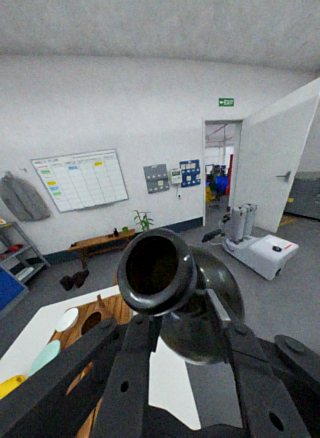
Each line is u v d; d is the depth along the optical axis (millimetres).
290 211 2102
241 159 1877
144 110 1342
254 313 804
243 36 1086
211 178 9008
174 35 1004
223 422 452
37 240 1583
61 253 1752
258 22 985
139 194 1726
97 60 1080
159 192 1796
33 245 1560
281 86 1641
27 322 973
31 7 706
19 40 850
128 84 1212
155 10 825
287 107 1194
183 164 1720
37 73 1009
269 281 1007
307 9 929
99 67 1103
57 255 1747
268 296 893
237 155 1959
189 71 1302
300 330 674
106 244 1899
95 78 1127
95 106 1213
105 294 474
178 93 1361
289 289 911
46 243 1633
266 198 1659
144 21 878
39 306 1112
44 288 1334
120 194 1641
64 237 1670
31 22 771
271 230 1699
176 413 201
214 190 4725
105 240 1555
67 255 1791
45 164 1280
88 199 1552
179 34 1002
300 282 946
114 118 1298
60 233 1633
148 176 1632
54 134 1211
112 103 1241
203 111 1510
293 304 809
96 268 1563
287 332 677
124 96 1244
